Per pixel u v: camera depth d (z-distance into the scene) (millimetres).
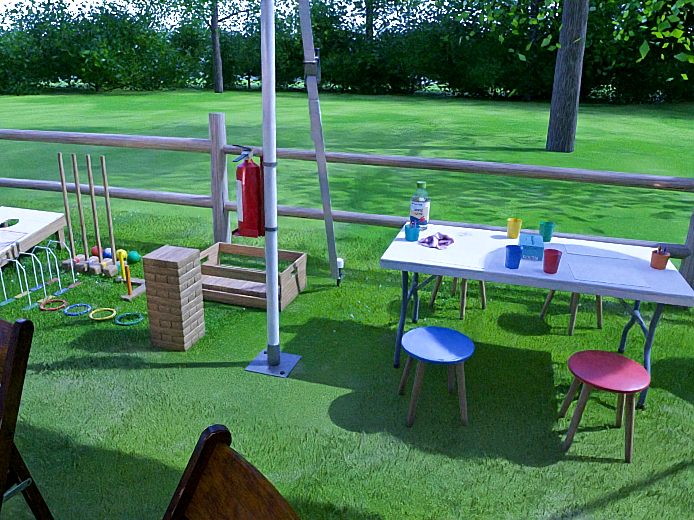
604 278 2129
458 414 2170
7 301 3047
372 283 3460
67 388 2261
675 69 22200
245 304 3079
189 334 2601
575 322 2966
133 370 2393
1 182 4448
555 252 2190
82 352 2547
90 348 2581
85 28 23091
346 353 2614
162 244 4076
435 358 1982
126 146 4011
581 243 2559
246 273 3013
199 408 2132
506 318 2970
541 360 2589
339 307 3108
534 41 24415
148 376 2372
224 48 27514
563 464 1897
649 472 1858
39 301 3061
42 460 1841
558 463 1902
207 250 3333
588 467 1883
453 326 2914
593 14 20635
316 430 2041
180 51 29829
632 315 2358
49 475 1775
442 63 24751
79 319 2872
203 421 2085
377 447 1970
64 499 1670
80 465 1828
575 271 2197
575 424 1930
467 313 3073
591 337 2824
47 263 3622
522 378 2434
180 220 4675
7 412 1093
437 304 3180
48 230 3758
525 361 2578
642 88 23997
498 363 2556
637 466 1888
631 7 18959
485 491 1769
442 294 3269
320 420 2114
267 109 2107
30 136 4203
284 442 1983
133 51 22763
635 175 3065
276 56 27557
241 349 2623
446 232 2676
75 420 2045
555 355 2637
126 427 2031
